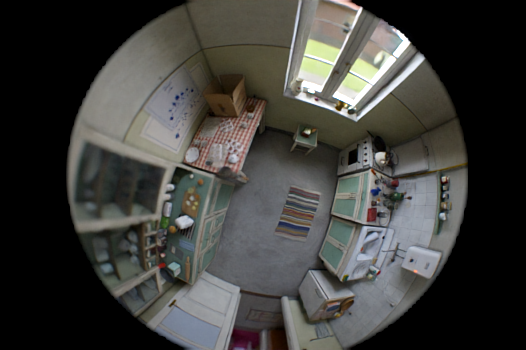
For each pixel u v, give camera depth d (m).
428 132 0.473
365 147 1.179
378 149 1.040
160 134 0.696
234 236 1.689
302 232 1.715
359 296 0.668
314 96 1.116
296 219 1.754
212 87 0.909
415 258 0.304
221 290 1.223
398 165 0.959
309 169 1.907
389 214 0.941
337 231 1.404
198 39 0.434
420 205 0.550
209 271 1.530
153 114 0.544
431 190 0.440
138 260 0.373
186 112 0.891
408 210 0.701
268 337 0.817
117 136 0.322
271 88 1.069
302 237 1.696
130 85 0.248
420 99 0.309
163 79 0.460
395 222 0.836
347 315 0.540
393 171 1.038
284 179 1.870
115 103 0.214
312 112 1.278
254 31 0.411
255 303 1.393
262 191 1.830
